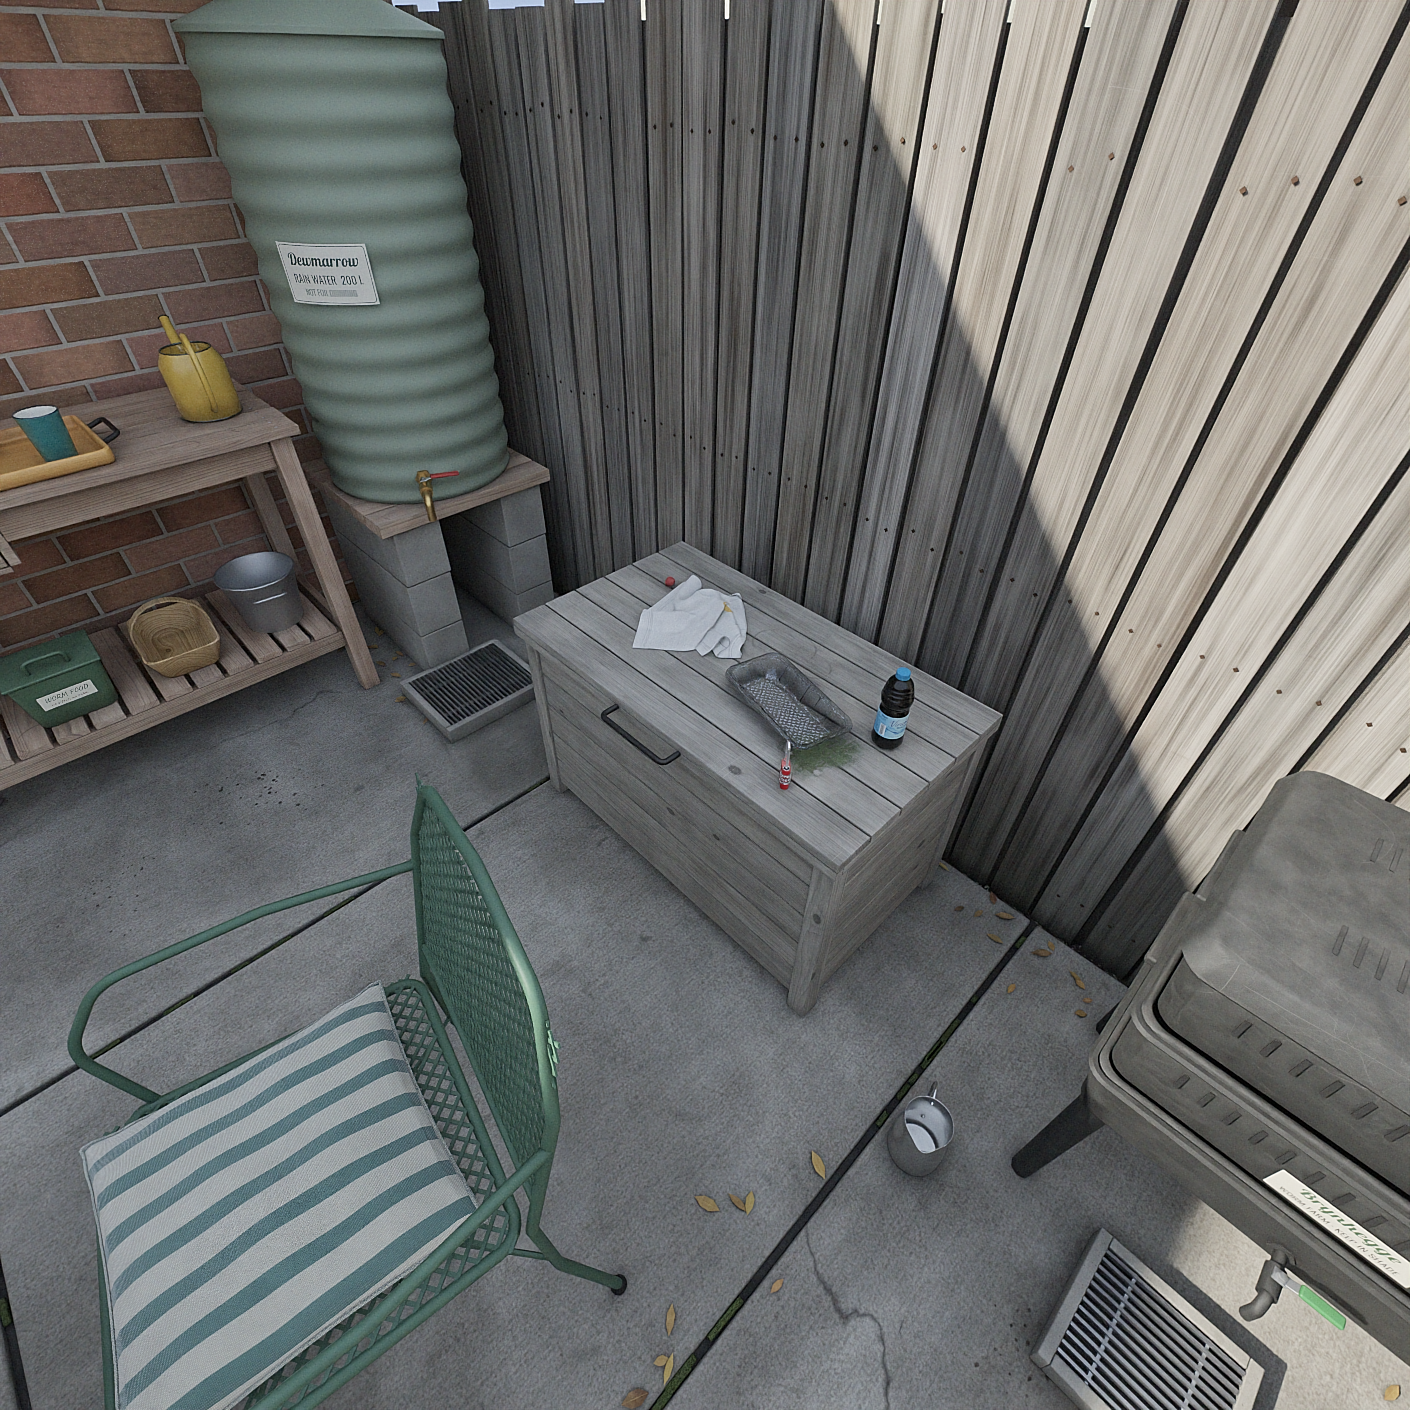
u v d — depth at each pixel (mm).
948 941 1663
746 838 1353
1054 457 1216
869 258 1290
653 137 1505
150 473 1628
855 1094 1413
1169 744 1300
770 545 1807
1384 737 1062
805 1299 1179
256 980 1565
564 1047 1471
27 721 1804
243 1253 791
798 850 1199
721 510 1879
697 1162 1322
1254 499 1042
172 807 1915
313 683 2298
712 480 1859
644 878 1776
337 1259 801
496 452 2096
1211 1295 1192
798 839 1186
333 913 1689
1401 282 844
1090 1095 1087
